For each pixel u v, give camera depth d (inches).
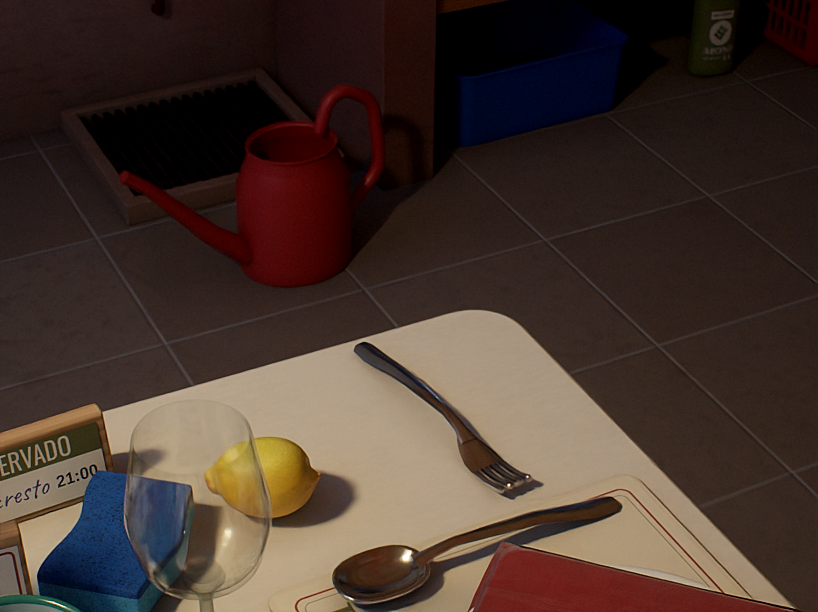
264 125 116.50
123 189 108.15
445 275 103.06
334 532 40.35
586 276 103.22
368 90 109.19
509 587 37.16
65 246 105.18
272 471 39.47
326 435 43.45
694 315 99.86
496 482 41.77
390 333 47.31
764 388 93.90
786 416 91.79
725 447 89.47
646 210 109.94
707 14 123.32
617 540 40.00
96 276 102.38
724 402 92.78
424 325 47.67
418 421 44.00
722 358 96.25
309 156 103.87
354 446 43.10
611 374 94.81
